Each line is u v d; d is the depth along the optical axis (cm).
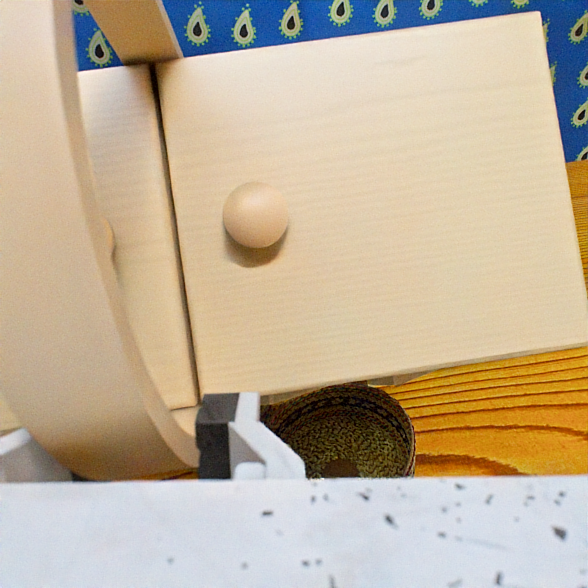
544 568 6.4
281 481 8.1
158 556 6.5
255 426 11.1
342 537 6.8
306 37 68.8
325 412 45.4
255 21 66.8
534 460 41.1
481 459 41.7
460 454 42.2
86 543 6.7
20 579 6.2
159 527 7.0
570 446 41.8
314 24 68.0
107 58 67.0
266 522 7.1
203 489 7.8
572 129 82.5
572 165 85.0
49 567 6.3
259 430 10.9
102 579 6.2
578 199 75.3
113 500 7.5
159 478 43.4
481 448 42.5
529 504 7.4
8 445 10.2
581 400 45.5
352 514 7.2
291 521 7.1
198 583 6.1
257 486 7.9
